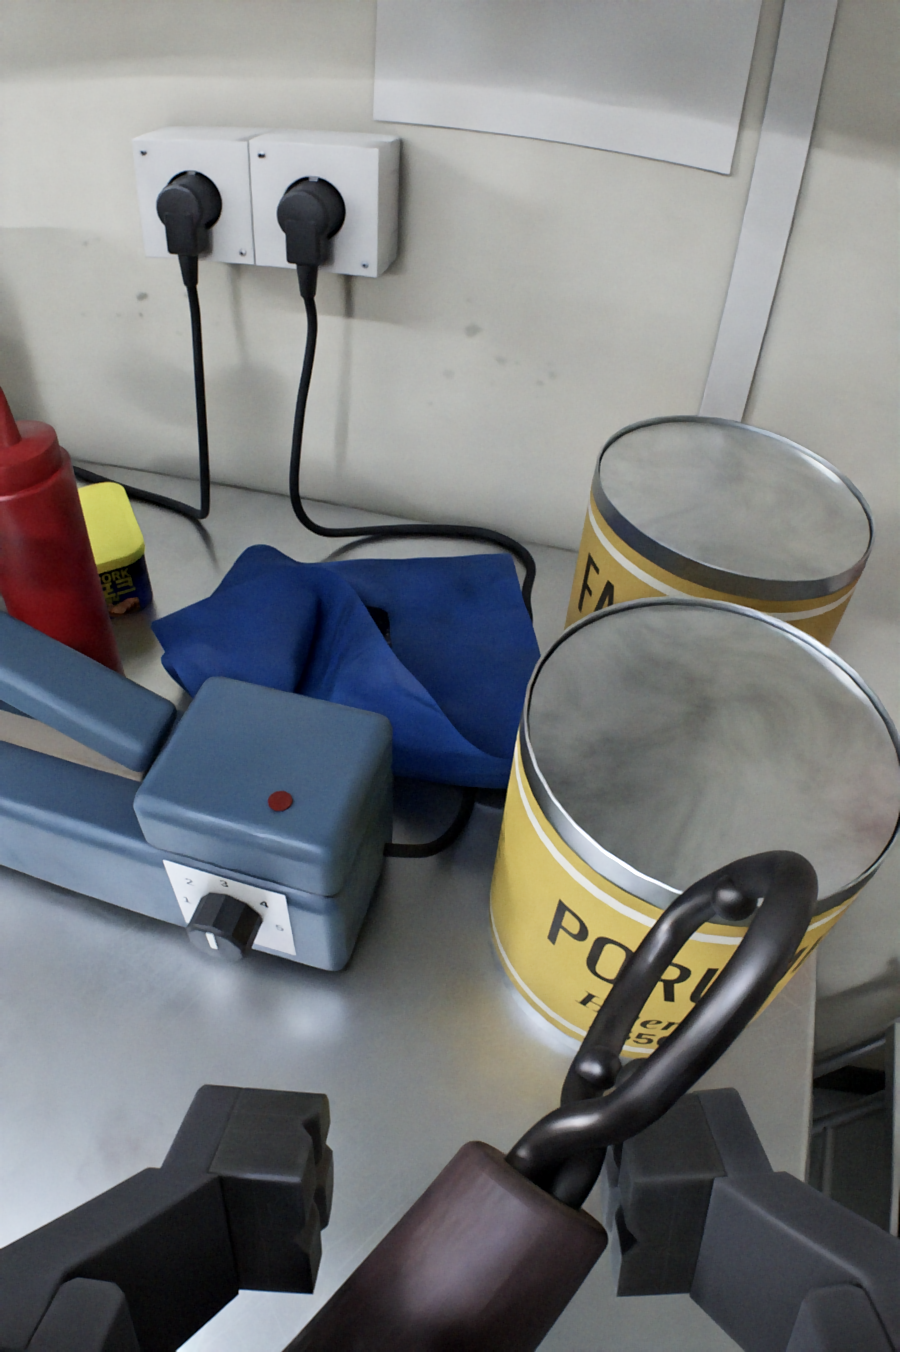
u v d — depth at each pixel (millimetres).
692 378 530
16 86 482
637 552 414
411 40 422
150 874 368
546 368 553
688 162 436
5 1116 338
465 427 600
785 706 335
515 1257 73
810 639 360
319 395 611
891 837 297
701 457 465
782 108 397
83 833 365
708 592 400
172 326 597
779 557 404
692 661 350
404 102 450
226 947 354
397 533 643
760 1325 69
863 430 519
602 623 363
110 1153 333
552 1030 382
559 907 319
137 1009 382
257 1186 78
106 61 462
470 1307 71
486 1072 372
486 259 511
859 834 292
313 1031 381
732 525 420
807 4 353
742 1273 71
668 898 274
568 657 348
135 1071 360
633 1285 79
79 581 444
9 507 391
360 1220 322
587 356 540
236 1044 374
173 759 350
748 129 414
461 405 589
